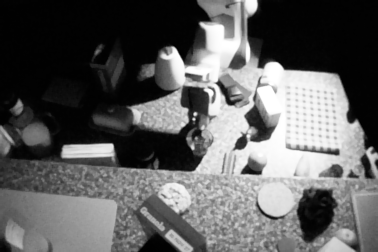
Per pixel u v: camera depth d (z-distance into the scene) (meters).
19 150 1.335
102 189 1.031
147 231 0.842
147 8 3.117
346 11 0.323
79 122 1.396
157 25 2.992
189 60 1.765
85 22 3.053
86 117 1.407
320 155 1.292
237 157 1.298
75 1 3.225
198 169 1.278
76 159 1.144
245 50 1.152
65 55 2.848
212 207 0.996
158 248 0.924
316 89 1.442
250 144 1.325
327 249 0.788
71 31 3.000
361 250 0.904
